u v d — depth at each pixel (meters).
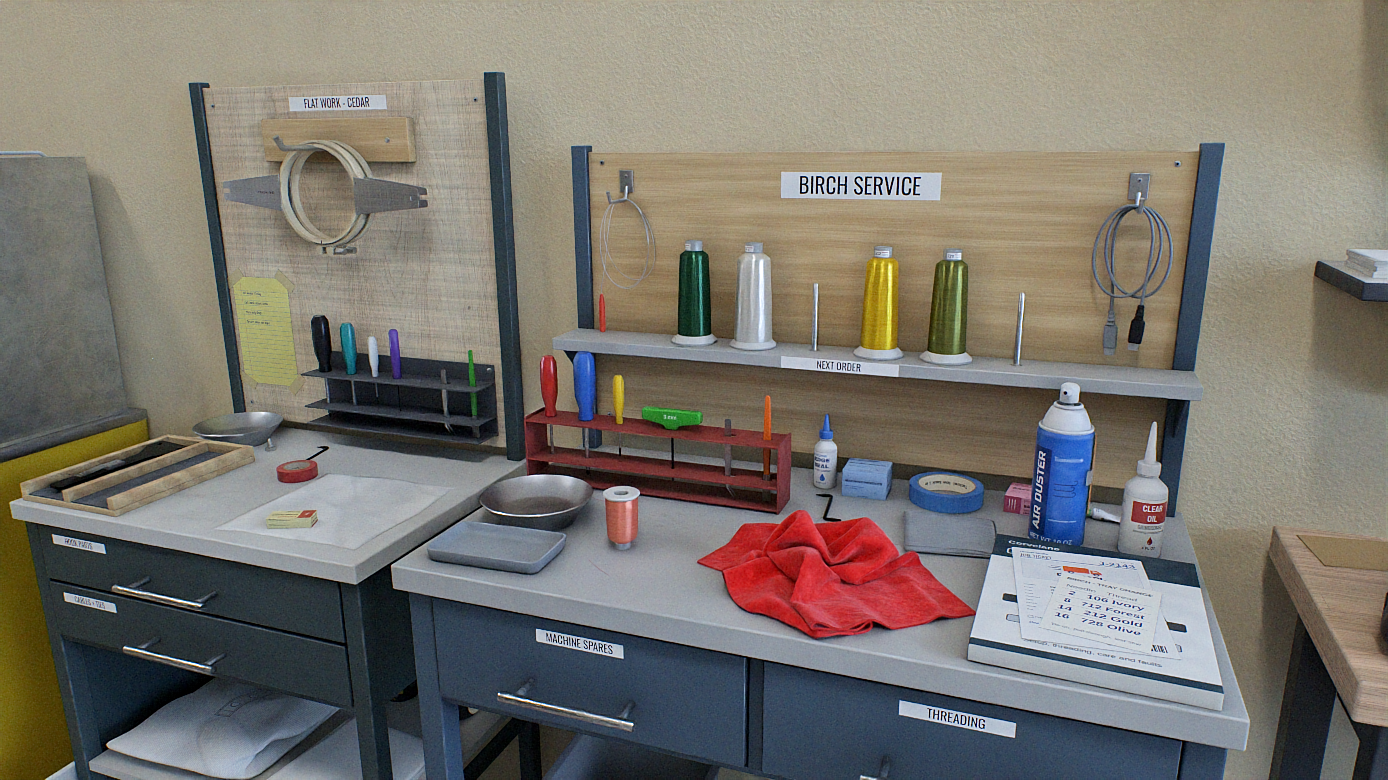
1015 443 1.291
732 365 1.412
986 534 1.173
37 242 1.720
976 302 1.263
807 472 1.411
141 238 1.832
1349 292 1.008
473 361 1.539
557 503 1.264
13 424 1.707
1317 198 1.131
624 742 1.075
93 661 1.564
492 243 1.508
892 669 0.910
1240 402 1.215
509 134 1.494
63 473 1.471
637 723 1.052
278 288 1.687
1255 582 1.262
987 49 1.219
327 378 1.656
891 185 1.265
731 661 0.988
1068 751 0.880
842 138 1.312
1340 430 1.183
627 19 1.380
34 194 1.707
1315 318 1.162
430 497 1.427
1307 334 1.170
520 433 1.581
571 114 1.448
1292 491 1.219
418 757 1.518
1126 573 1.034
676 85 1.378
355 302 1.634
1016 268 1.235
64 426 1.791
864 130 1.299
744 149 1.365
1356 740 1.266
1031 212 1.211
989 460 1.309
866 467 1.313
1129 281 1.190
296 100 1.574
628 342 1.371
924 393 1.319
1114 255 1.189
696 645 0.984
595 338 1.400
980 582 1.057
